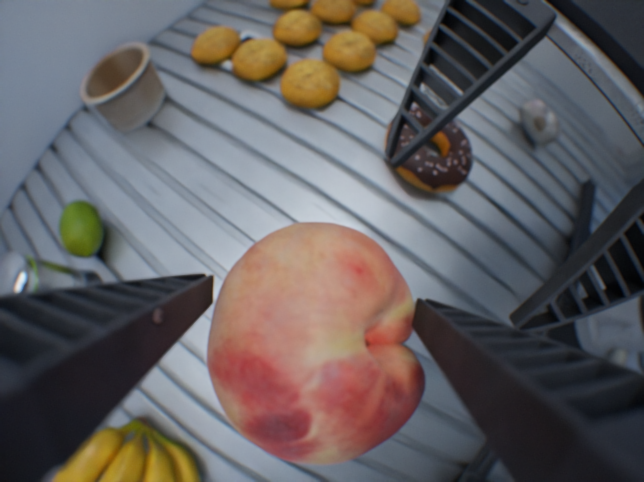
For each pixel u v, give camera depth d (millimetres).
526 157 328
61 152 300
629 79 56
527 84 372
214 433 231
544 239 299
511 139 340
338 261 87
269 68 313
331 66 310
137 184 291
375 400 74
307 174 301
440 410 246
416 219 308
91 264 265
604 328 213
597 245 69
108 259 279
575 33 61
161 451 193
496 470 225
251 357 75
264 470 223
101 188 288
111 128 318
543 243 298
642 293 59
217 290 268
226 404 78
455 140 279
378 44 357
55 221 274
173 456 201
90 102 236
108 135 307
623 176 344
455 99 82
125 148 303
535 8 62
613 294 68
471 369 55
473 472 213
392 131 90
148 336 53
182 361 248
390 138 91
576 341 241
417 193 302
